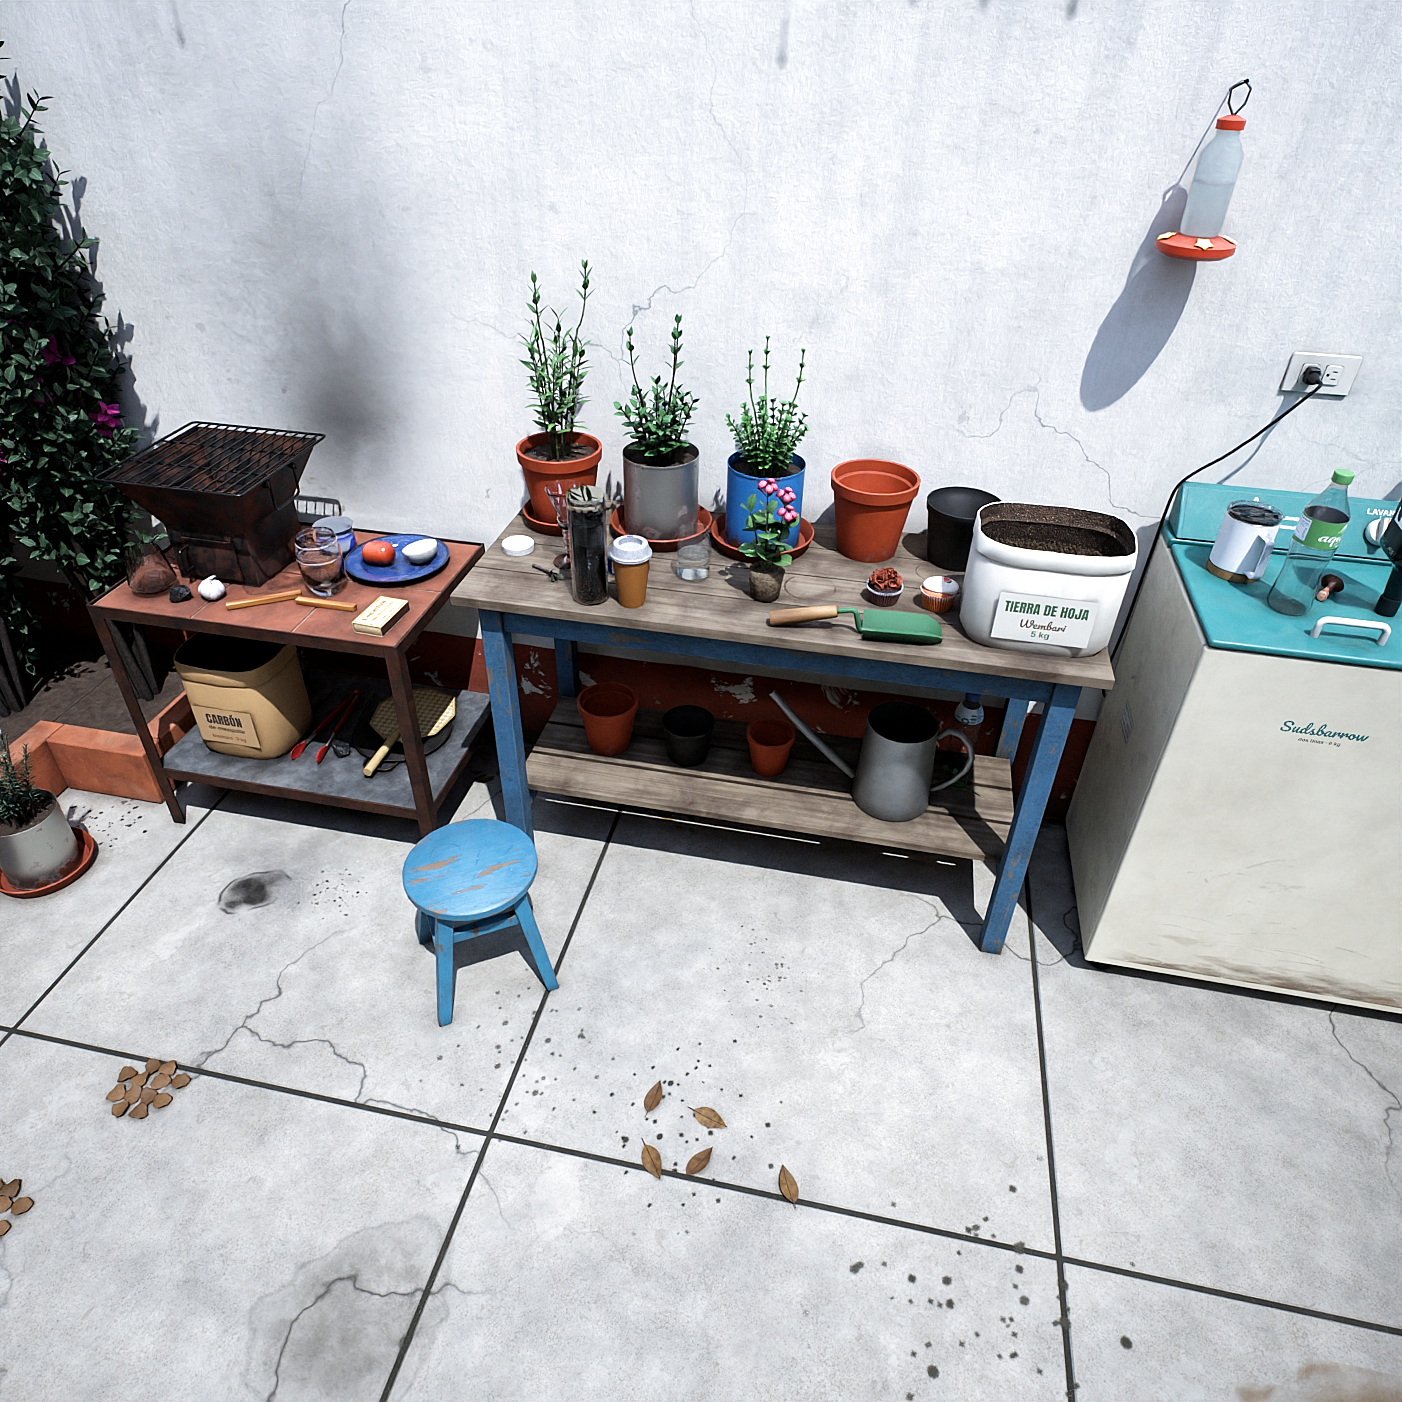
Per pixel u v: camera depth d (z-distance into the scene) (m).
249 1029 1.938
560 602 1.821
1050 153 1.659
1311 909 1.850
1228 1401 1.455
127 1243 1.608
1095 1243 1.636
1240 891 1.860
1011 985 2.058
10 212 2.033
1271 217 1.647
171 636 2.741
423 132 1.845
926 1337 1.517
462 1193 1.685
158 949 2.093
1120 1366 1.490
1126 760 1.942
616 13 1.672
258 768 2.303
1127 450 1.914
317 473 2.331
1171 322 1.769
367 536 2.324
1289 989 1.977
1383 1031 1.983
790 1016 1.986
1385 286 1.669
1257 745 1.672
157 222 2.055
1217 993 2.051
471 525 2.326
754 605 1.825
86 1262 1.583
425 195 1.911
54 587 2.726
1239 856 1.814
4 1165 1.709
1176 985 2.066
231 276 2.090
